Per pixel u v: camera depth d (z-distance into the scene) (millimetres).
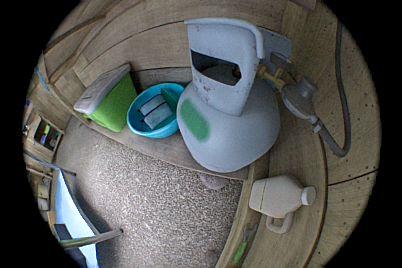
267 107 169
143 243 299
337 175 69
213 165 286
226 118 173
